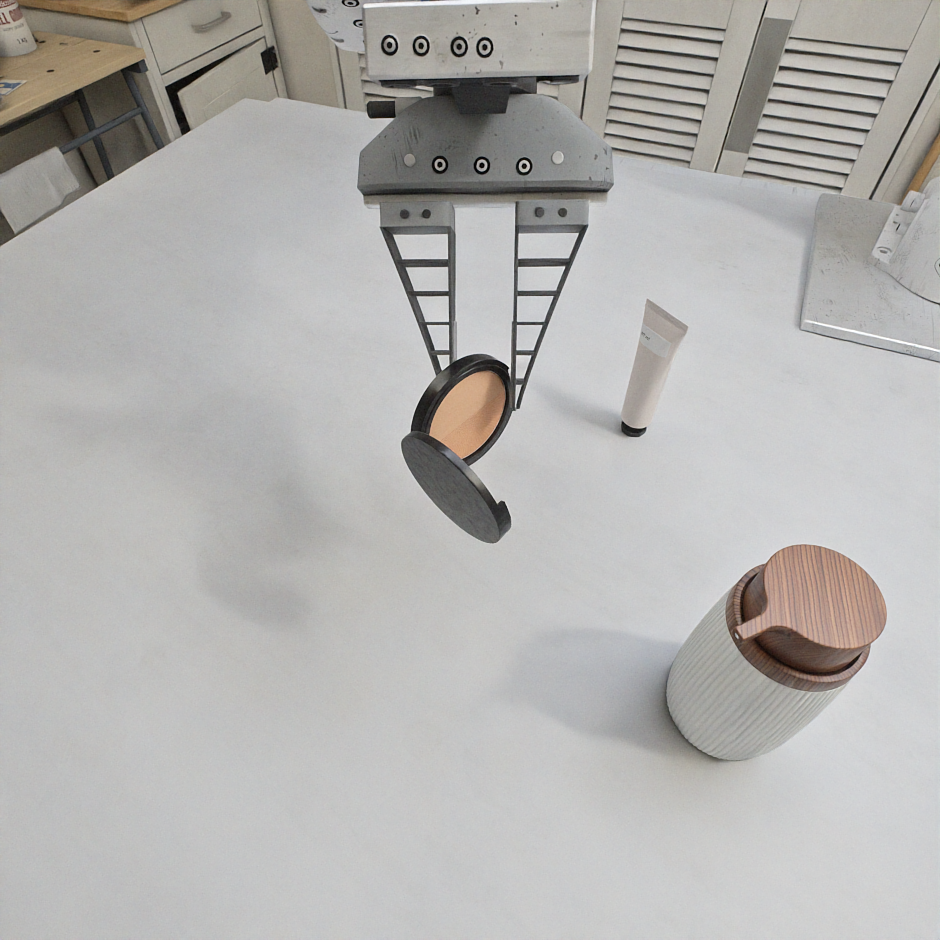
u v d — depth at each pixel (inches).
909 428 23.63
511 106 11.70
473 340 27.25
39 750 16.58
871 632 11.40
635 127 67.84
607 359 26.35
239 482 22.32
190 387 25.53
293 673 17.84
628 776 16.01
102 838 15.25
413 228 12.71
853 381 25.32
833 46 55.92
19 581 19.85
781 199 34.80
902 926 13.98
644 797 15.70
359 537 20.77
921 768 16.05
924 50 53.41
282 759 16.37
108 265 31.33
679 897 14.36
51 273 30.93
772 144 63.24
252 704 17.29
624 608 19.01
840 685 12.22
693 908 14.23
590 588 19.46
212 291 29.81
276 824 15.40
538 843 15.08
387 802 15.69
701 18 58.17
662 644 18.27
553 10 9.12
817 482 22.03
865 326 26.66
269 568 20.05
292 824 15.40
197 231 33.32
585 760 16.27
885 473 22.26
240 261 31.43
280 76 79.62
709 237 32.37
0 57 57.38
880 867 14.69
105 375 26.06
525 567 19.97
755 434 23.52
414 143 11.97
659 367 20.51
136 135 69.23
